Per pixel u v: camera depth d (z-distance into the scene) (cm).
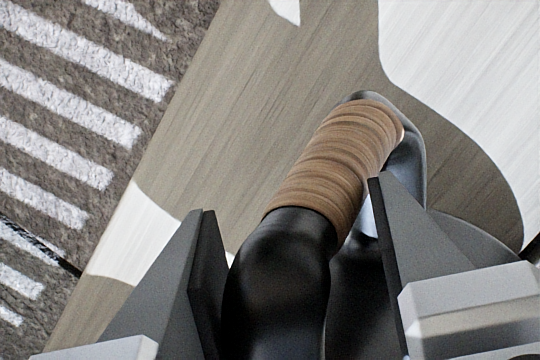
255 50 29.4
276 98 29.9
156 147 32.7
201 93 30.9
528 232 28.7
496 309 11.8
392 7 27.0
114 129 109.4
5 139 116.9
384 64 27.9
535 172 27.7
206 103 31.0
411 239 15.3
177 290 15.3
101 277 36.8
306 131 30.0
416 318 11.9
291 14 28.3
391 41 27.5
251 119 30.6
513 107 27.0
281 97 29.8
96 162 112.9
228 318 16.5
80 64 106.8
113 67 105.2
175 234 17.9
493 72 26.7
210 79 30.5
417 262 14.4
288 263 16.4
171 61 101.8
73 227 119.5
